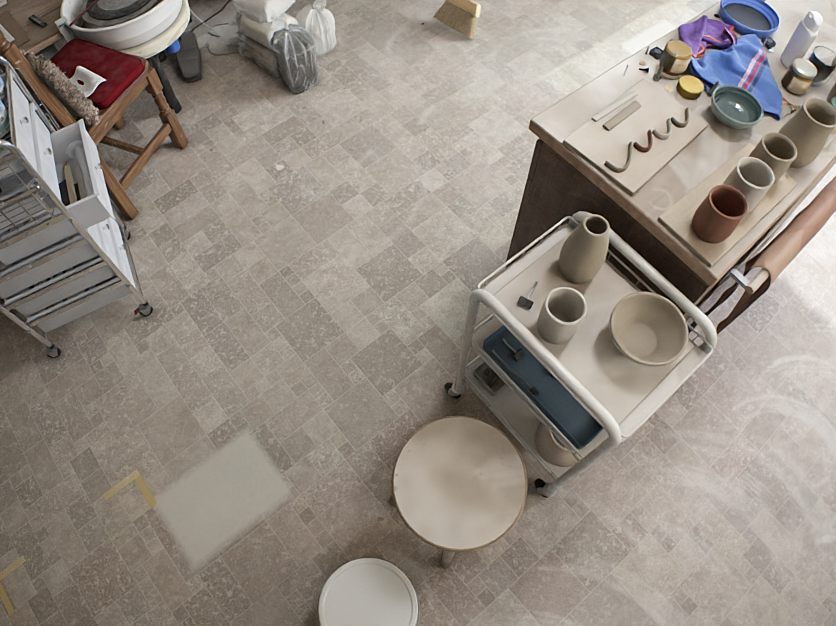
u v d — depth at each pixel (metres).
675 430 1.856
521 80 2.544
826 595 1.610
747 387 1.918
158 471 1.797
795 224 1.257
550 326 1.159
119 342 1.992
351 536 1.719
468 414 1.885
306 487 1.782
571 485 1.784
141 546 1.694
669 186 1.233
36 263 1.583
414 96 2.496
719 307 2.052
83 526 1.715
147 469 1.799
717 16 1.498
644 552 1.691
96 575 1.650
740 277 1.205
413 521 1.305
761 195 1.122
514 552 1.698
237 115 2.456
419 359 1.968
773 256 1.201
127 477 1.786
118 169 2.335
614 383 1.183
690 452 1.824
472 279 2.100
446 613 1.624
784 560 1.665
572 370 1.196
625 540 1.708
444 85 2.527
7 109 1.376
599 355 1.210
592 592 1.644
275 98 2.498
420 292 2.077
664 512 1.742
